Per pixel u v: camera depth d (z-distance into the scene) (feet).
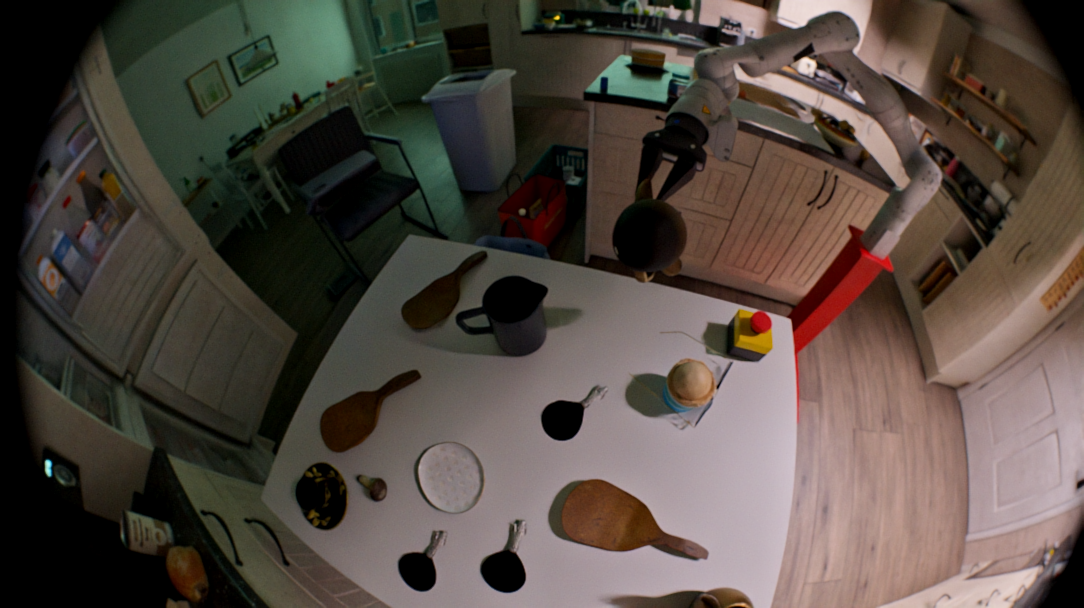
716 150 1.348
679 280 5.253
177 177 4.262
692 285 5.191
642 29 7.731
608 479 1.358
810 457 3.448
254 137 5.824
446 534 1.174
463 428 1.499
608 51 7.462
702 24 6.905
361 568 1.037
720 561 1.087
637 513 1.240
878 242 1.858
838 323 4.693
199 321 2.085
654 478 1.350
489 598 1.028
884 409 3.657
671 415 1.523
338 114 4.049
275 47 5.666
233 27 3.347
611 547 1.155
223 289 2.487
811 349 4.424
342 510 1.160
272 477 1.231
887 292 5.124
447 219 6.292
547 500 1.307
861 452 3.336
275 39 5.428
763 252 4.078
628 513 1.248
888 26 3.485
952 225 3.126
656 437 1.463
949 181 3.169
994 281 2.000
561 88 8.939
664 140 1.267
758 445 1.397
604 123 3.308
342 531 1.135
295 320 4.919
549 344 1.766
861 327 4.621
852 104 5.634
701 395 1.343
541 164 6.355
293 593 0.835
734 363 1.670
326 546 1.069
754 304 4.957
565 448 1.447
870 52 4.734
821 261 3.751
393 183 4.735
